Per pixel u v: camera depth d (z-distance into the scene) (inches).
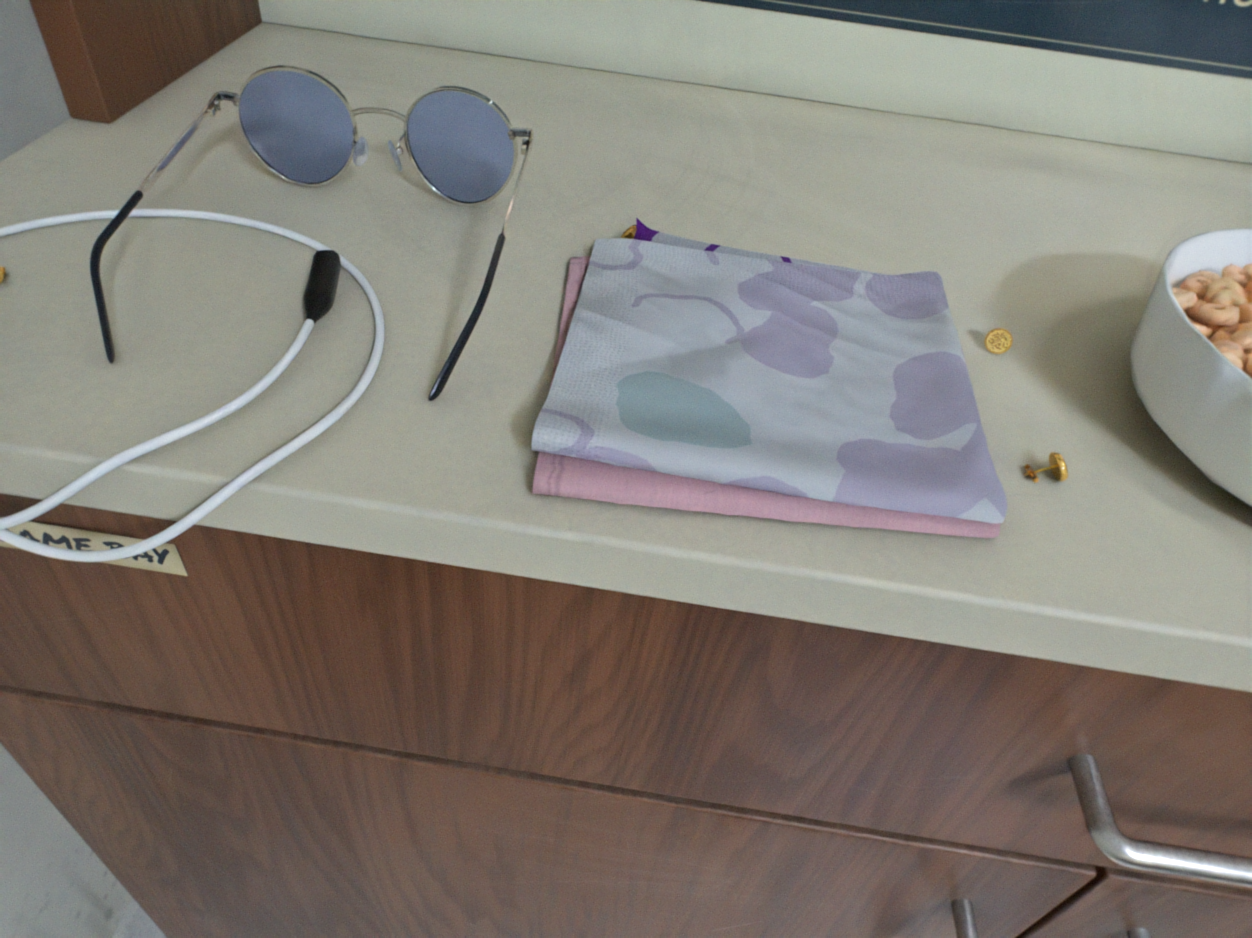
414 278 13.73
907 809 14.35
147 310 12.40
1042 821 14.05
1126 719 11.77
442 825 17.18
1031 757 12.75
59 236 13.63
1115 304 15.35
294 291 13.13
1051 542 10.67
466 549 10.39
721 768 14.17
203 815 18.44
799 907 17.80
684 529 10.23
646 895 18.41
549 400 11.15
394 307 13.07
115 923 30.49
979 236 16.84
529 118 19.02
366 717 14.50
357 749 15.47
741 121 20.13
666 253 14.42
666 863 17.09
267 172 15.92
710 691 12.60
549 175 16.99
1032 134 21.40
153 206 14.60
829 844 15.56
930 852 15.27
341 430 10.92
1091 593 10.10
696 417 11.21
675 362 12.12
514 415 11.47
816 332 13.05
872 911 17.46
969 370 13.33
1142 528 11.03
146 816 18.91
